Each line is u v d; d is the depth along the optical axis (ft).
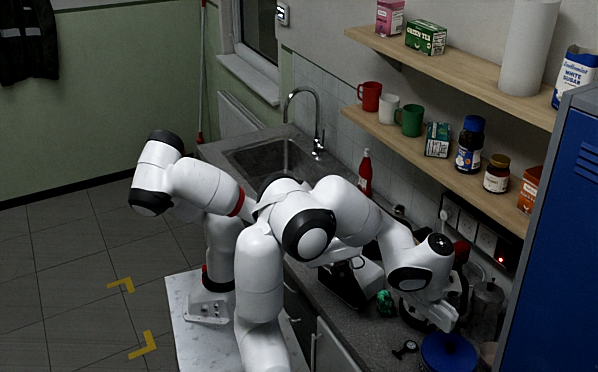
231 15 12.253
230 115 12.137
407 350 5.295
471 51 5.639
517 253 5.568
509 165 5.062
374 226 3.755
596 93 3.150
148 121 13.846
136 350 9.217
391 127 6.451
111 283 10.661
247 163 9.133
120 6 12.329
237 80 12.120
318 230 3.295
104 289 10.517
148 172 4.327
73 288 10.544
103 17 12.239
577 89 3.206
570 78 4.187
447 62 5.403
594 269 3.261
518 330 3.944
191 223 12.426
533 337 3.827
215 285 5.557
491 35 5.357
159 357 9.086
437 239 4.197
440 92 6.201
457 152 5.525
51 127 12.658
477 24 5.487
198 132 14.271
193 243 11.779
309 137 9.397
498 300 5.184
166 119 14.083
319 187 3.622
